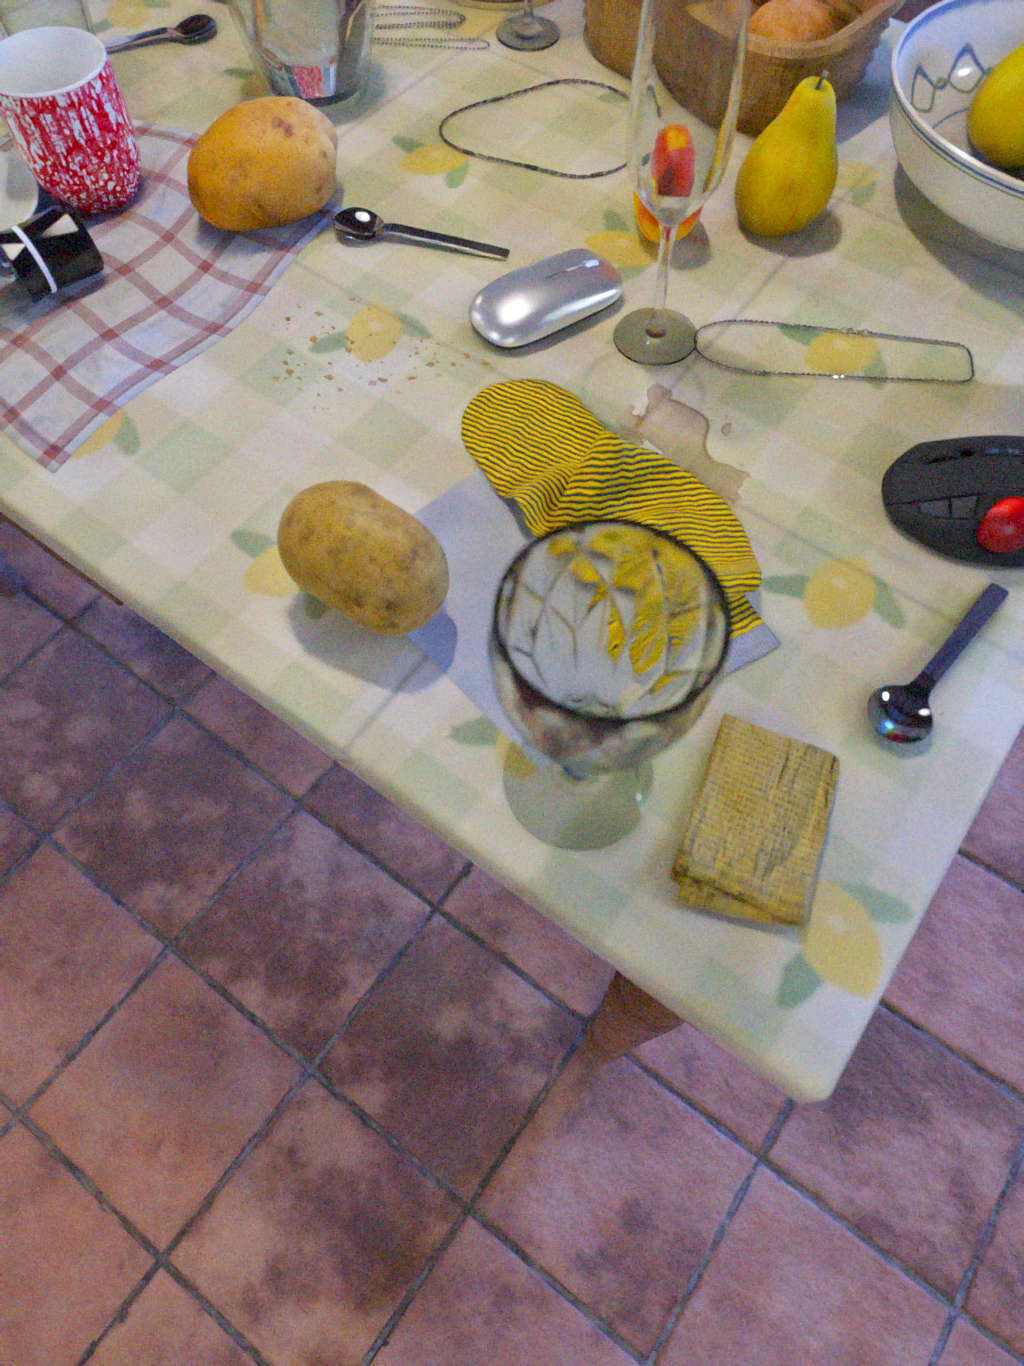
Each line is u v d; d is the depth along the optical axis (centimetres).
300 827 125.1
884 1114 108.6
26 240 59.6
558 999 114.9
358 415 58.3
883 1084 110.2
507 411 58.1
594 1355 97.4
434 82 76.1
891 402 59.1
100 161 63.8
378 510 45.9
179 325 62.0
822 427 58.0
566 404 58.5
